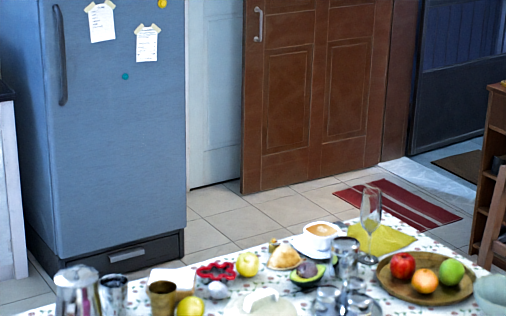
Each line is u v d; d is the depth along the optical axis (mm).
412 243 2509
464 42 5114
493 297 2149
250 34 4250
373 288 2268
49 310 2135
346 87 4683
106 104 3418
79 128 3389
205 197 4566
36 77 3361
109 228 3619
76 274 1921
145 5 3367
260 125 4469
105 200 3563
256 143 4495
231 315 1963
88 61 3315
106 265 3706
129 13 3341
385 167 4991
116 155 3520
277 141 4565
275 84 4434
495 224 2771
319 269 2293
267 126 4501
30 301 3573
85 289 1894
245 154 4483
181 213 3797
